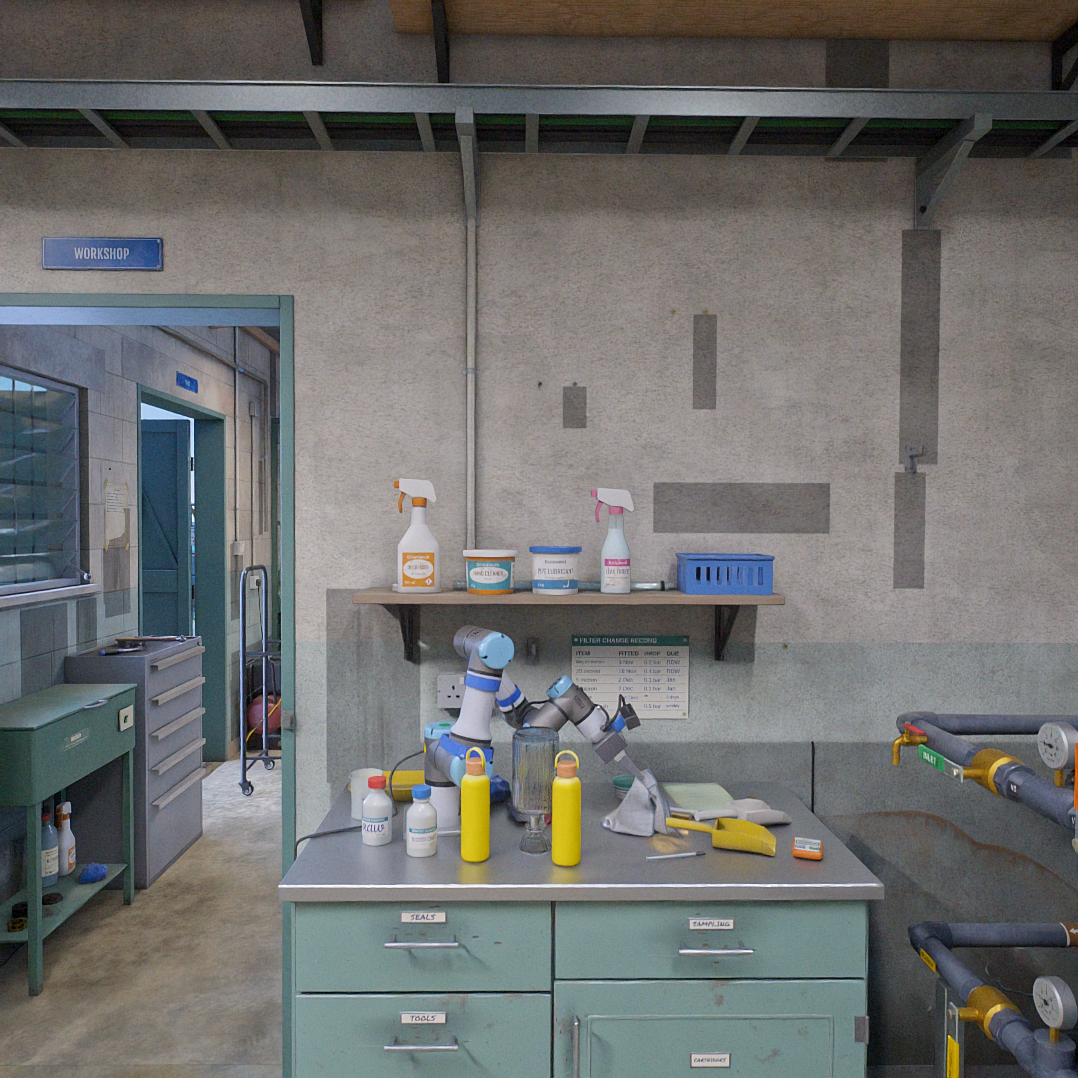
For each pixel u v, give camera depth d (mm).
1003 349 2125
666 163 2101
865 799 2147
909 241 2115
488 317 2103
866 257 2114
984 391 2126
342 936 1532
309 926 1531
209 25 2076
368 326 2099
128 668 3397
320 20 2074
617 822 1789
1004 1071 2165
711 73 2097
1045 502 2136
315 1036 1536
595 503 2119
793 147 2053
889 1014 2162
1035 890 2159
